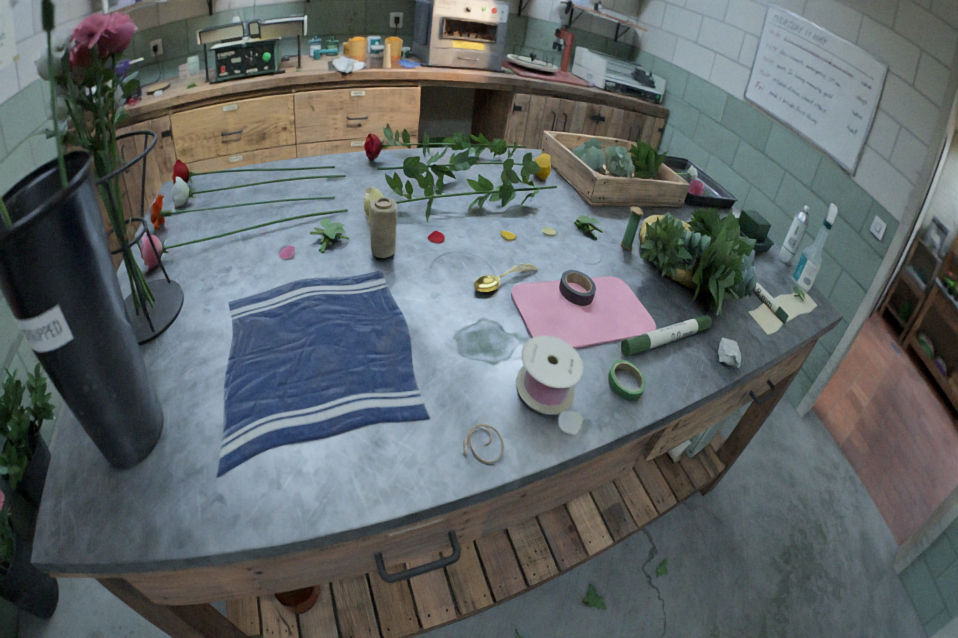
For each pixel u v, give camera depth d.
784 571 1.235
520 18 2.477
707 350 0.675
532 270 0.756
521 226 0.868
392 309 0.621
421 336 0.593
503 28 2.012
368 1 2.077
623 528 1.142
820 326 0.838
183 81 1.665
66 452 0.332
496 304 0.669
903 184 1.108
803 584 1.182
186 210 0.707
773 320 0.798
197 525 0.342
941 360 2.436
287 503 0.387
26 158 0.918
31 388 0.820
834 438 1.802
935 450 1.793
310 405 0.477
